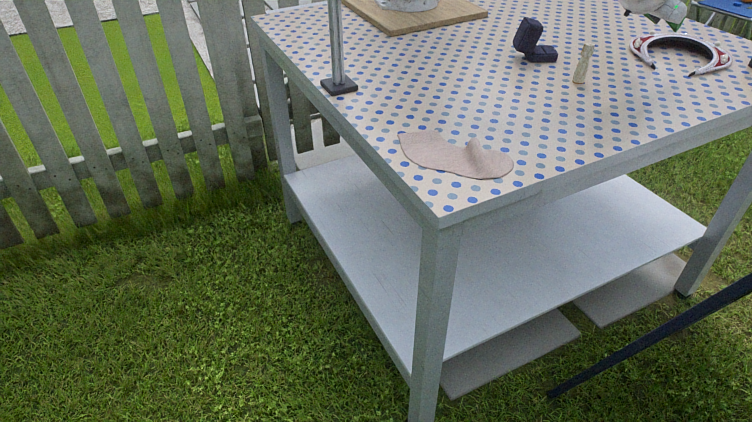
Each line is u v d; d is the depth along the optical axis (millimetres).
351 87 1003
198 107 1666
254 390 1310
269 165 2079
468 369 1345
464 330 1166
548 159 822
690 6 2487
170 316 1497
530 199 813
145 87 1552
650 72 1066
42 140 1510
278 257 1681
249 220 1804
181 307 1503
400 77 1059
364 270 1313
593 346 1391
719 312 1489
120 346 1417
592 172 834
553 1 1422
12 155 1497
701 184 1947
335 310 1508
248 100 1791
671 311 1492
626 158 858
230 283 1594
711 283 1576
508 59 1123
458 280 1284
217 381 1326
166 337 1439
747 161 1231
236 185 1901
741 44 1176
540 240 1394
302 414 1259
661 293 1539
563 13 1347
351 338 1431
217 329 1459
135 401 1276
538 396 1266
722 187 1933
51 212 1843
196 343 1400
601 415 1250
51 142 1525
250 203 1877
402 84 1034
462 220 744
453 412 1259
